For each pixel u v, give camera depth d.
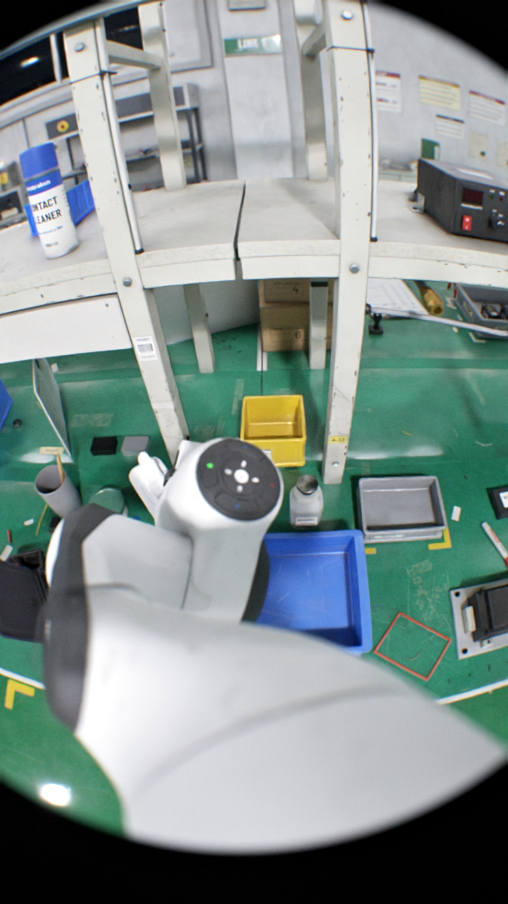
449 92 2.125
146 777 0.064
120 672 0.107
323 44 0.371
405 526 0.714
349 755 0.053
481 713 0.912
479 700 0.955
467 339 1.118
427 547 0.682
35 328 0.561
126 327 0.563
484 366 1.023
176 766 0.063
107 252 0.473
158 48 0.486
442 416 0.909
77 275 0.498
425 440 0.865
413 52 1.903
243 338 1.196
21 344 0.583
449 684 0.484
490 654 0.501
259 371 1.083
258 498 0.291
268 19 1.721
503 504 0.689
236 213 0.559
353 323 0.538
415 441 0.866
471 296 1.246
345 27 0.241
